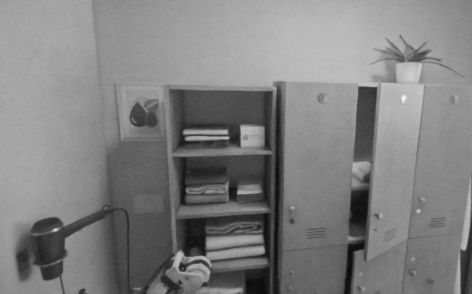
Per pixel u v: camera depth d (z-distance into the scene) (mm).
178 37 1477
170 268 795
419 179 1393
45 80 1035
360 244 1880
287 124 1212
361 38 1669
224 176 1400
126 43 1436
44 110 1027
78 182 1241
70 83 1190
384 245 1315
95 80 1402
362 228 1519
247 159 1628
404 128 1261
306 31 1599
